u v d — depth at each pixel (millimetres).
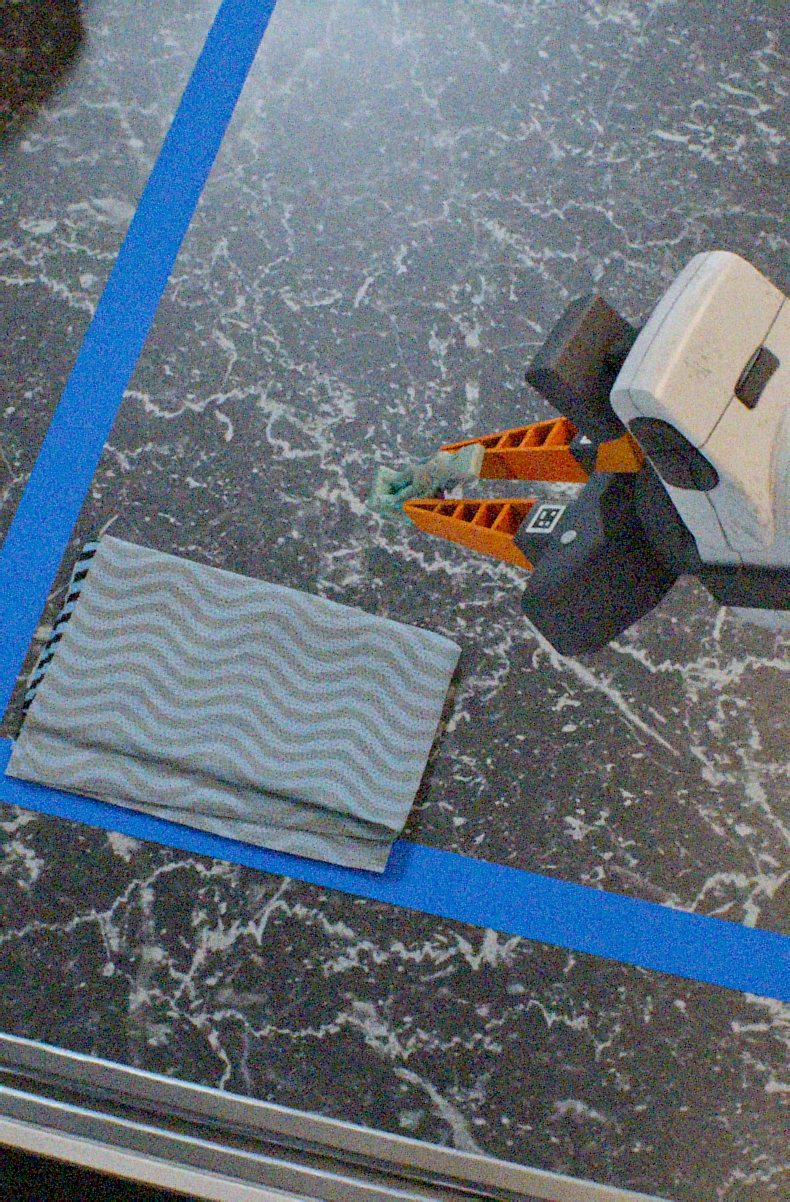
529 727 1164
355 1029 1092
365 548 1214
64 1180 524
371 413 1253
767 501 694
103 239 1311
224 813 1140
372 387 1260
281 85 1362
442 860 1131
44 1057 515
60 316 1287
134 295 1292
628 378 687
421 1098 1075
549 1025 1091
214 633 1182
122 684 1170
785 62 1365
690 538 734
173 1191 501
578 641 772
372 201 1320
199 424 1251
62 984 1105
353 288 1292
